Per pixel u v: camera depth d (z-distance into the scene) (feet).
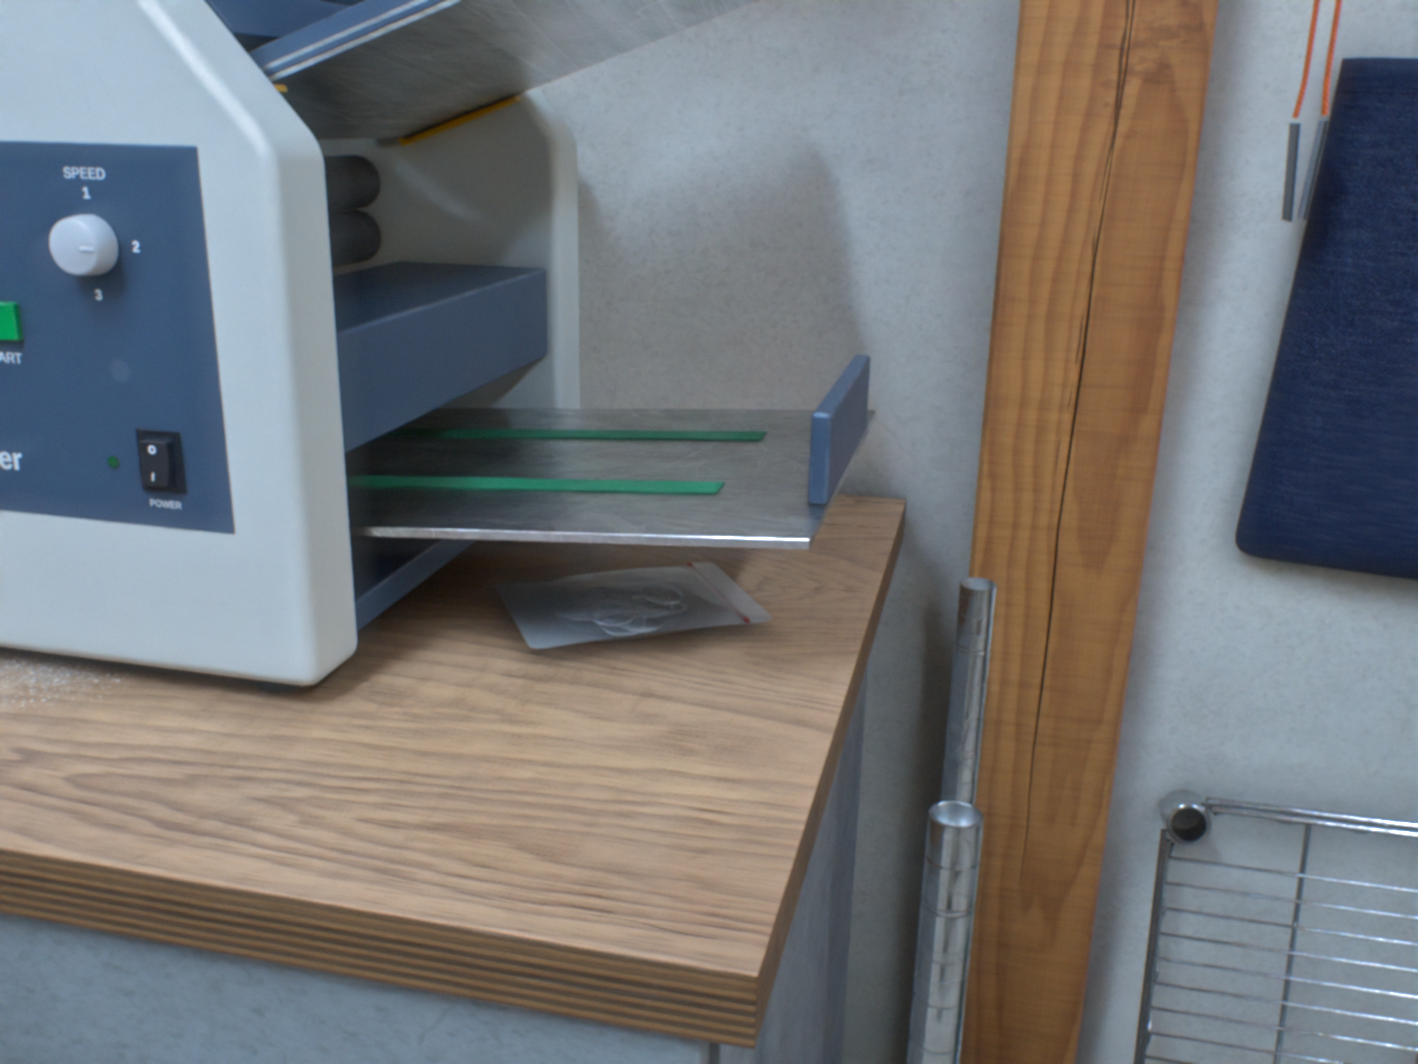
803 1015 2.859
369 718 2.298
